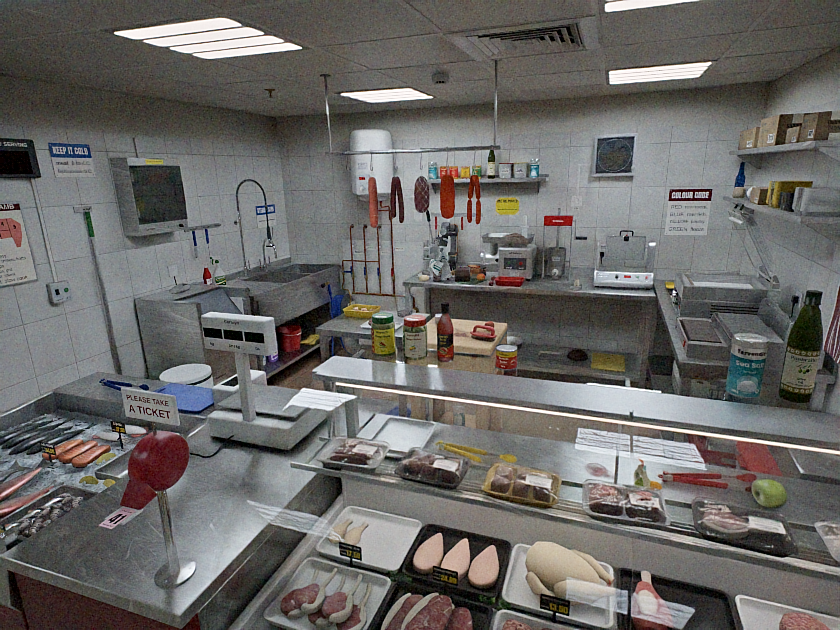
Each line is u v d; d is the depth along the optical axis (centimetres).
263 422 176.4
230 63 260.4
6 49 227.5
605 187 421.5
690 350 249.6
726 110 380.6
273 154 507.3
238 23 188.8
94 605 125.6
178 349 362.8
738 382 128.5
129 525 140.4
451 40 220.1
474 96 394.8
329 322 324.4
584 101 410.8
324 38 215.1
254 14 181.2
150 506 148.1
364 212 501.9
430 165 454.3
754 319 271.2
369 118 475.7
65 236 320.8
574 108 414.6
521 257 424.2
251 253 486.6
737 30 220.9
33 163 295.9
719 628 125.9
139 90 338.9
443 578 135.1
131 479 110.9
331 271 508.0
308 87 336.6
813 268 262.3
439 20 193.2
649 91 392.1
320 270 531.7
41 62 253.4
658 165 404.3
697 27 213.6
